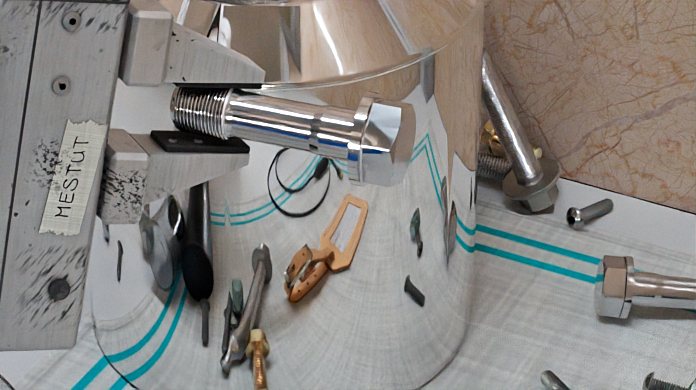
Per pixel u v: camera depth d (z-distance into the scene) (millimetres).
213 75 517
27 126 485
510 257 814
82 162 497
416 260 700
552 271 805
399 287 701
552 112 852
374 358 712
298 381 707
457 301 740
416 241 695
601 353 758
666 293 766
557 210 845
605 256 773
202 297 689
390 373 721
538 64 842
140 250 692
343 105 644
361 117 506
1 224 493
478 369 750
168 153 521
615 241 823
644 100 825
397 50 647
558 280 800
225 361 703
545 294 791
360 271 686
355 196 667
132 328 720
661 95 820
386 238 684
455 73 674
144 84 505
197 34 523
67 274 509
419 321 718
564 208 847
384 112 508
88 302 789
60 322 514
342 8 643
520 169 830
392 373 722
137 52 500
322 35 639
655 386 730
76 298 513
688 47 801
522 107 859
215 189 660
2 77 477
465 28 670
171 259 685
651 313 780
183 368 713
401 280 700
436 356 739
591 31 820
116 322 729
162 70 505
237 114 520
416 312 715
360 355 708
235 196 660
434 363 739
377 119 507
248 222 666
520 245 821
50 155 492
